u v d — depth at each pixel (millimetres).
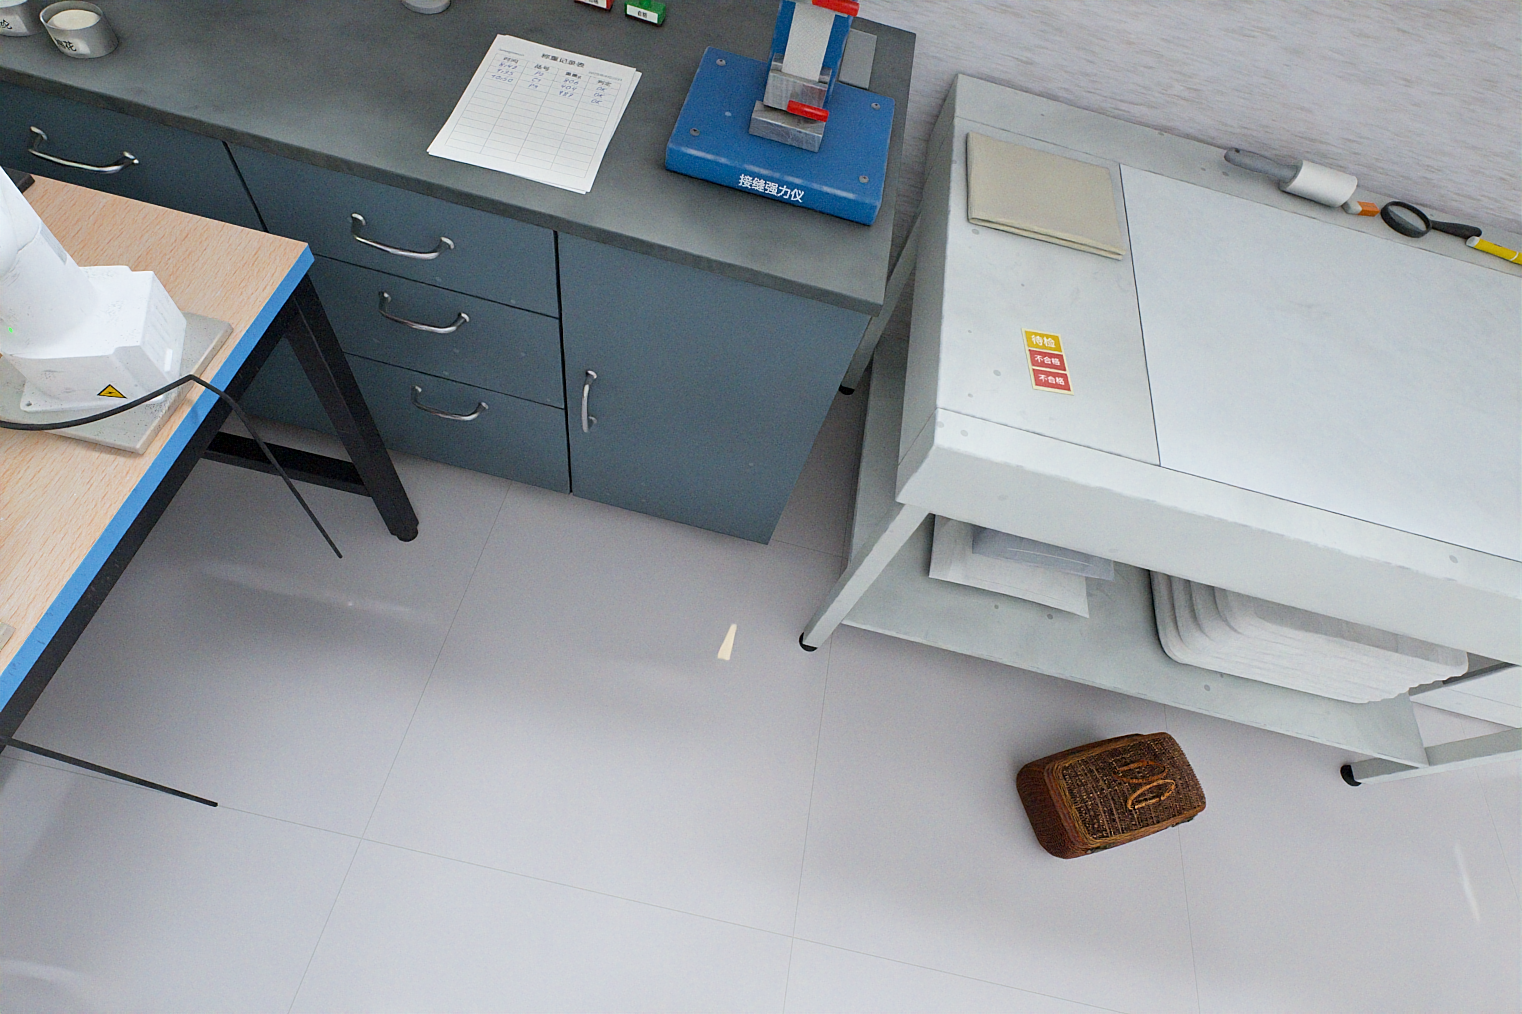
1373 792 1658
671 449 1360
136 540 778
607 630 1548
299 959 1192
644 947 1280
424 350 1250
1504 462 1035
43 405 752
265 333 911
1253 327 1091
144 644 1386
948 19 1266
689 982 1265
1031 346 986
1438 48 1169
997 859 1451
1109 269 1100
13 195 629
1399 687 1440
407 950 1222
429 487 1642
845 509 1797
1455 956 1507
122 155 1007
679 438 1325
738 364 1129
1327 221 1269
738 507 1490
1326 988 1434
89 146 1008
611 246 981
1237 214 1233
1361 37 1176
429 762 1367
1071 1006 1345
